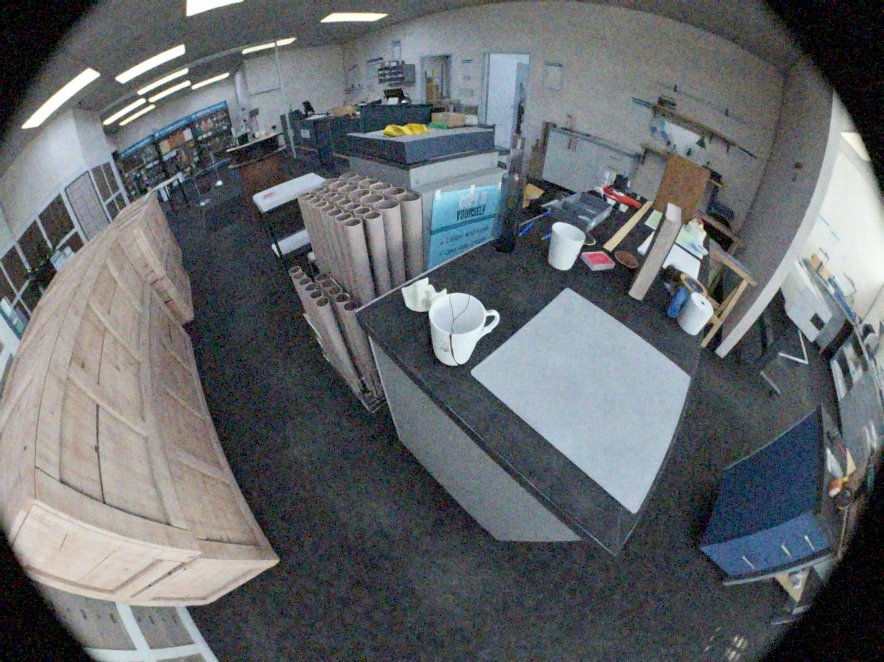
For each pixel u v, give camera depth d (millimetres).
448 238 1213
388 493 1116
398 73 4300
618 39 1640
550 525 407
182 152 3081
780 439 531
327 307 963
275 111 5294
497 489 520
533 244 762
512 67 3568
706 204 2137
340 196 887
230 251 2560
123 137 3576
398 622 718
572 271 679
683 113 1718
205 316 1886
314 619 690
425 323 561
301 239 2051
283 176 2711
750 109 922
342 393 1460
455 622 718
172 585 380
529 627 668
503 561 895
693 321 505
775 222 953
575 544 904
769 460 543
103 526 192
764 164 1165
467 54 3301
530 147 3758
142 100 2514
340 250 864
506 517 594
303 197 907
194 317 1884
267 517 992
